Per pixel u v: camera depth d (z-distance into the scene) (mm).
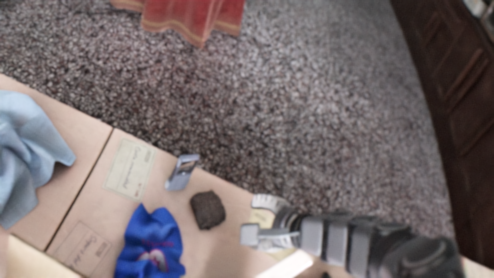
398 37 2176
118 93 1882
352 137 1571
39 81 1955
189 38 2065
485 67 1037
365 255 218
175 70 1977
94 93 1888
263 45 2106
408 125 1564
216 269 574
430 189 1241
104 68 2004
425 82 1729
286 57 2026
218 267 576
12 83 905
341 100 1758
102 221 662
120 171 730
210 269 575
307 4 2442
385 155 1455
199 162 1580
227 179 1506
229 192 676
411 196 1250
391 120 1610
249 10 2360
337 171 1447
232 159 1574
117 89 1900
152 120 1757
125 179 717
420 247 131
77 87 1919
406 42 2125
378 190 1325
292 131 1646
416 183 1291
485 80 1025
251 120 1717
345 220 285
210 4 1893
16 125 803
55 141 776
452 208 1110
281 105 1769
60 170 740
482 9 1150
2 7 2398
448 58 1444
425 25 1808
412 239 159
